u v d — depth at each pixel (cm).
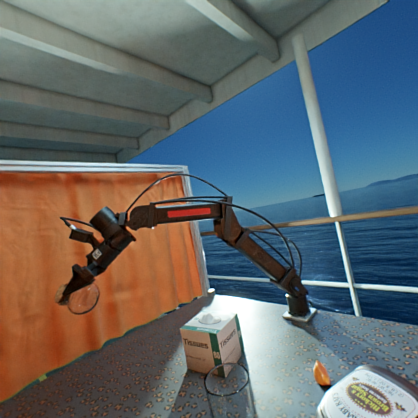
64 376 65.0
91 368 66.2
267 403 43.9
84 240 59.5
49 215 74.5
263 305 87.1
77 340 74.3
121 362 66.3
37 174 74.4
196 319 62.2
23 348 64.8
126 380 58.0
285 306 82.9
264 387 47.8
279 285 71.3
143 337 78.9
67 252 76.6
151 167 99.7
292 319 72.3
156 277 97.8
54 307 71.4
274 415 41.3
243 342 61.3
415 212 116.3
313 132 146.6
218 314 62.9
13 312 64.1
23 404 57.2
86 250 79.2
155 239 100.4
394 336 56.5
